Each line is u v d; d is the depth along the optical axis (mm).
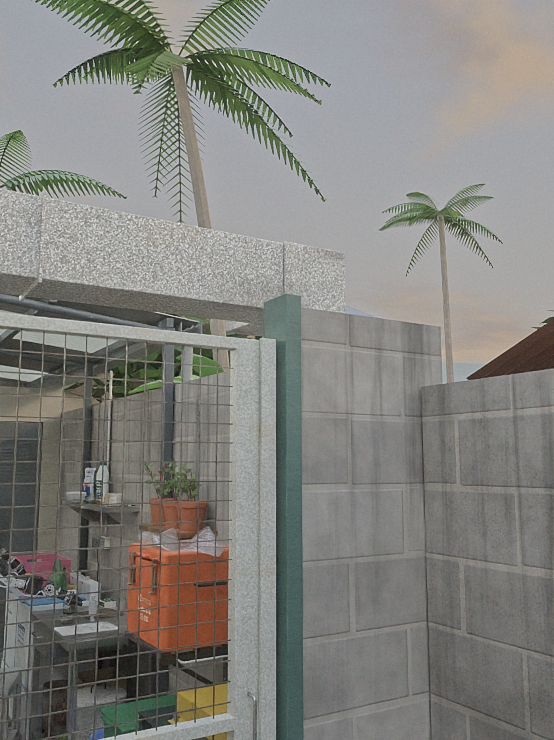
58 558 4869
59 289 2059
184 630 2582
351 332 2020
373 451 2010
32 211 1949
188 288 2174
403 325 2130
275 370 1888
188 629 2591
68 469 5508
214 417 3333
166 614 2557
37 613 4064
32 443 5696
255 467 1836
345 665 1873
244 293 2279
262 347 1875
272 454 1851
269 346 1887
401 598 2000
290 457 1847
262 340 1878
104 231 2053
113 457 4580
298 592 1810
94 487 4778
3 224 1904
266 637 1778
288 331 1891
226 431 3215
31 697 4018
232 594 1775
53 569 4526
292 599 1799
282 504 1840
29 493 5637
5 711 3664
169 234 2162
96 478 4539
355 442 1980
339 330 1998
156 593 2631
